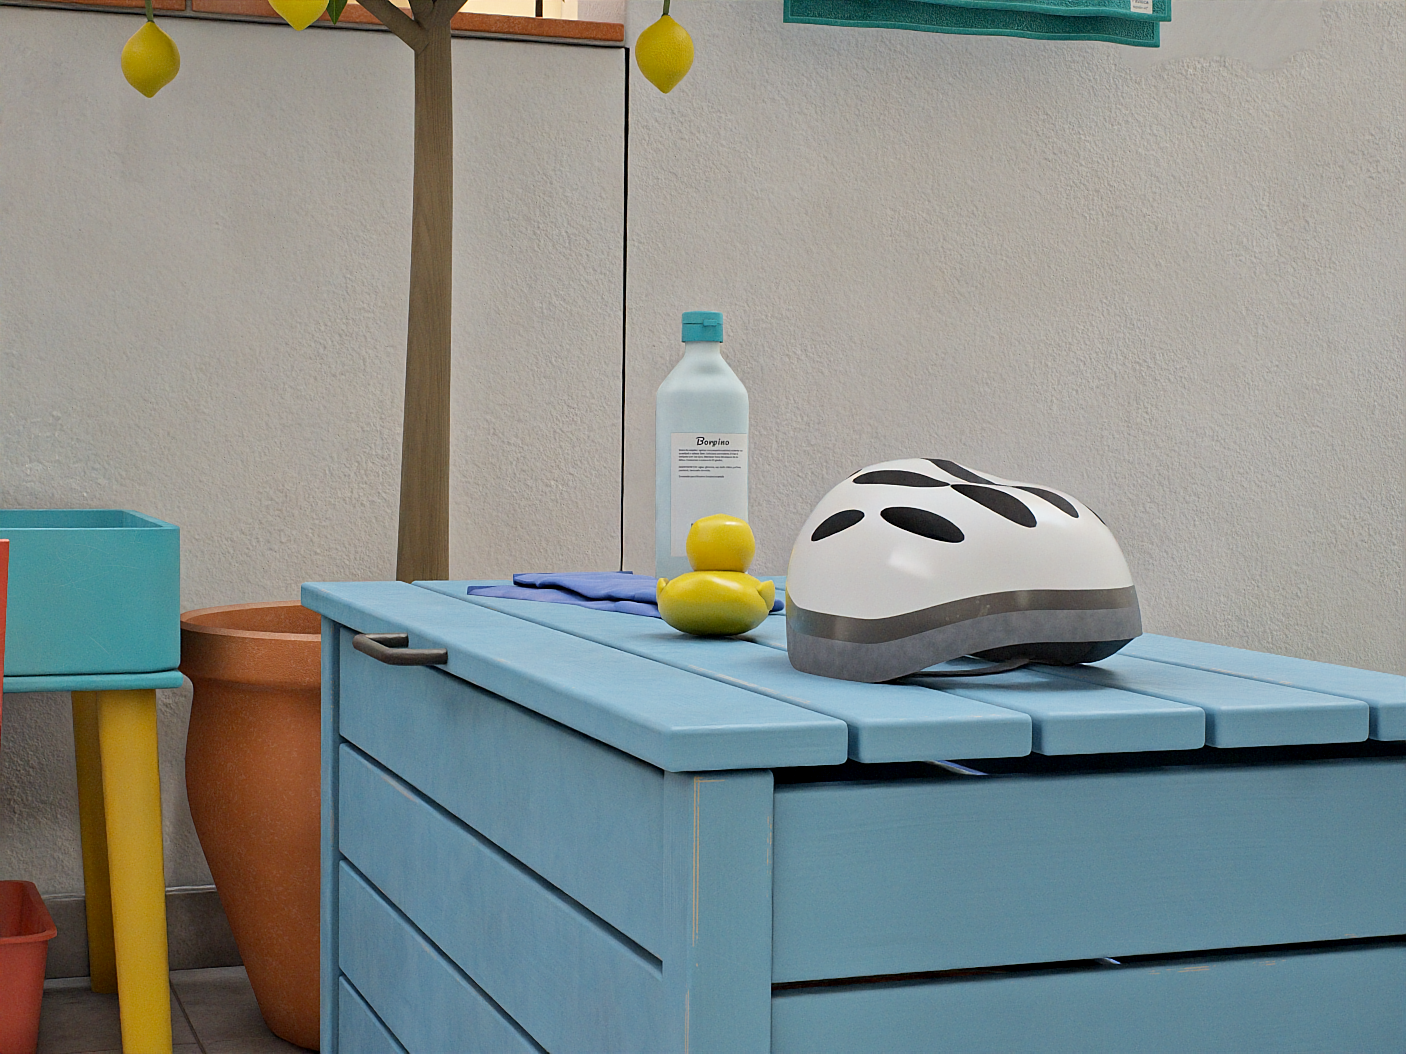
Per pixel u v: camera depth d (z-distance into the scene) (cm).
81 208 240.4
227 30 244.7
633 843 109.5
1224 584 289.5
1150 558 285.7
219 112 244.8
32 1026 205.9
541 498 258.8
